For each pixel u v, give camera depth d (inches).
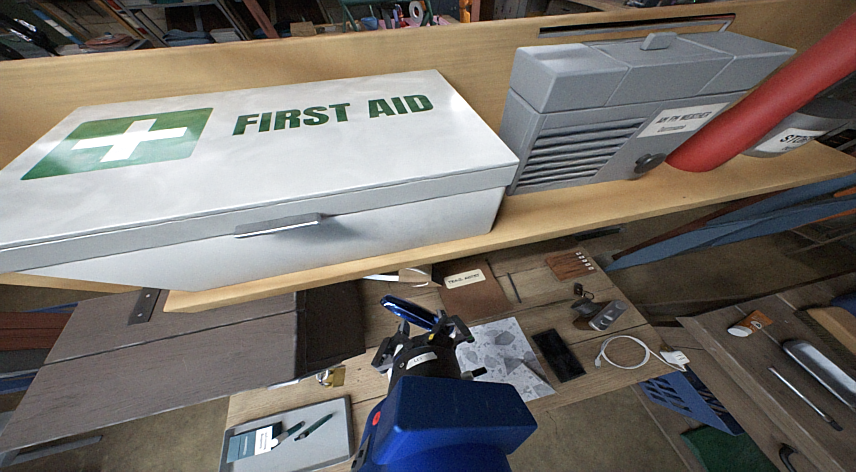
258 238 3.86
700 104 4.95
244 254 4.27
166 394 9.43
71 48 71.11
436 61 5.65
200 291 5.55
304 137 3.93
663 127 5.44
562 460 35.69
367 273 6.15
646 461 35.48
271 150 3.72
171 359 10.19
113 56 4.30
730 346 16.64
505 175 3.78
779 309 18.14
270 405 16.88
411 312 11.56
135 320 11.17
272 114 4.43
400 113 4.37
